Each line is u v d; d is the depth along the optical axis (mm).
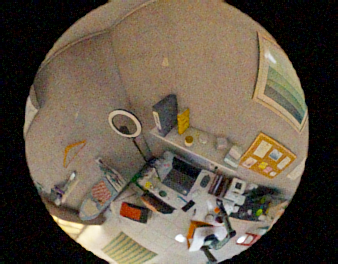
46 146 314
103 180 945
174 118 725
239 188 658
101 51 509
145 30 348
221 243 200
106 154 1052
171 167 1098
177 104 690
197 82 480
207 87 464
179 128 659
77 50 290
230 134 558
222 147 554
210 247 258
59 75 275
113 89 849
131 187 1600
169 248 636
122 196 1470
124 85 920
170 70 521
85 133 741
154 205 803
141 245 676
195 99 569
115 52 616
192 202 763
